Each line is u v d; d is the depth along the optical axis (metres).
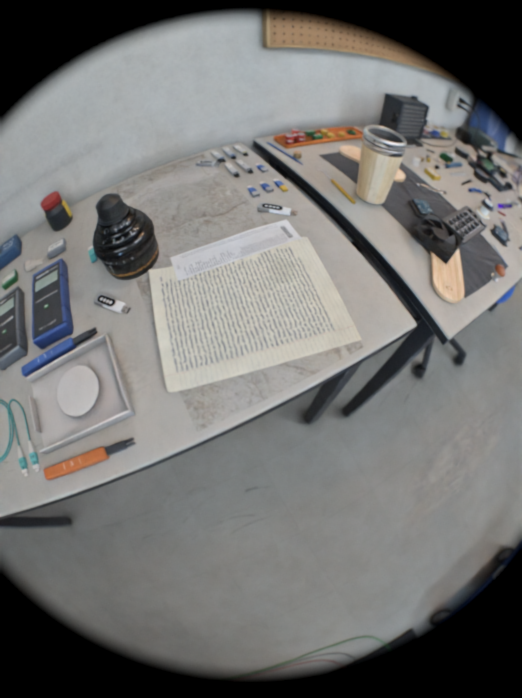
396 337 0.439
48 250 0.530
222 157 0.643
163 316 0.456
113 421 0.382
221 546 0.936
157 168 0.658
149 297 0.476
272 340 0.437
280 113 0.660
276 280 0.481
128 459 0.370
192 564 0.901
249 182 0.606
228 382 0.412
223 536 0.954
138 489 1.031
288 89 0.591
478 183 0.667
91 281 0.502
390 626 0.703
